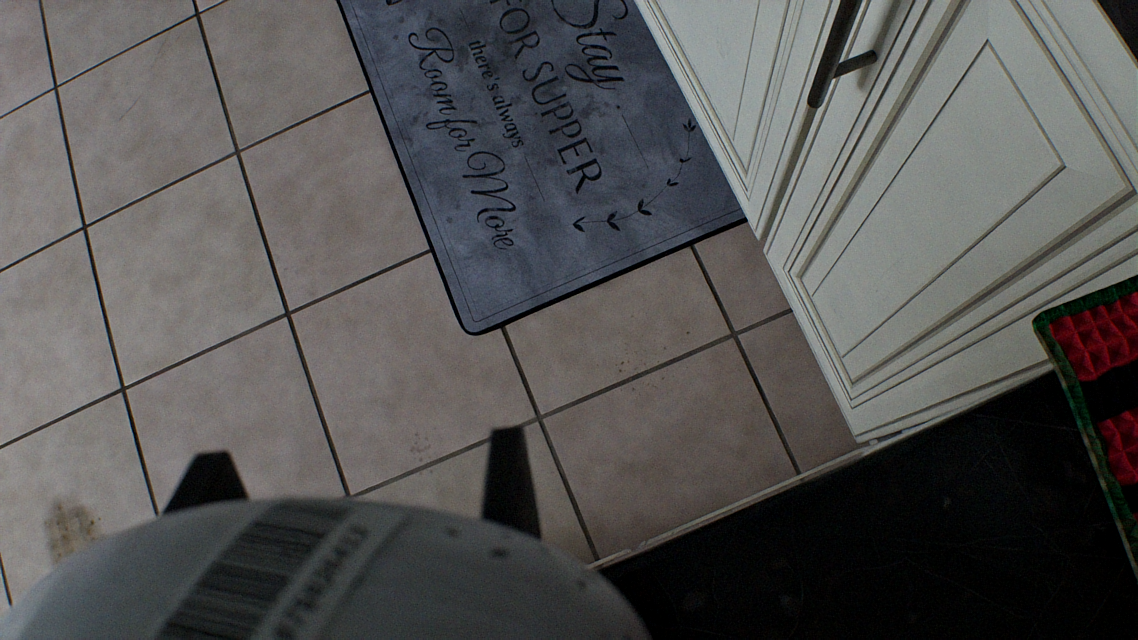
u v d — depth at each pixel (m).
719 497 1.115
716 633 0.222
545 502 1.141
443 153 1.261
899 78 0.518
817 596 0.221
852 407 0.943
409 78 1.296
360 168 1.281
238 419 1.218
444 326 1.211
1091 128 0.364
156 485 1.211
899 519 0.223
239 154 1.315
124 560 0.069
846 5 0.443
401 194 1.263
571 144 1.240
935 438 0.226
